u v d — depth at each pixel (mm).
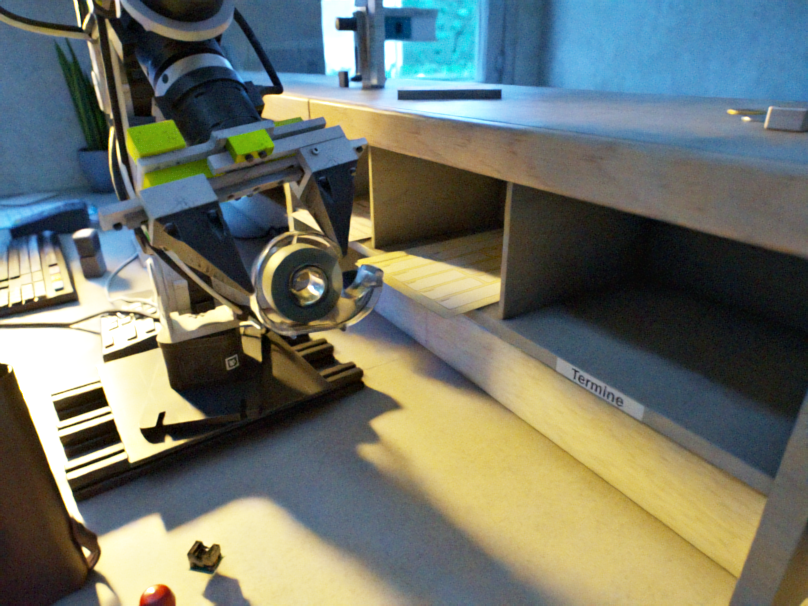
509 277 413
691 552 470
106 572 457
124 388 647
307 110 578
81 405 657
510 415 650
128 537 490
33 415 660
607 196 279
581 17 2446
